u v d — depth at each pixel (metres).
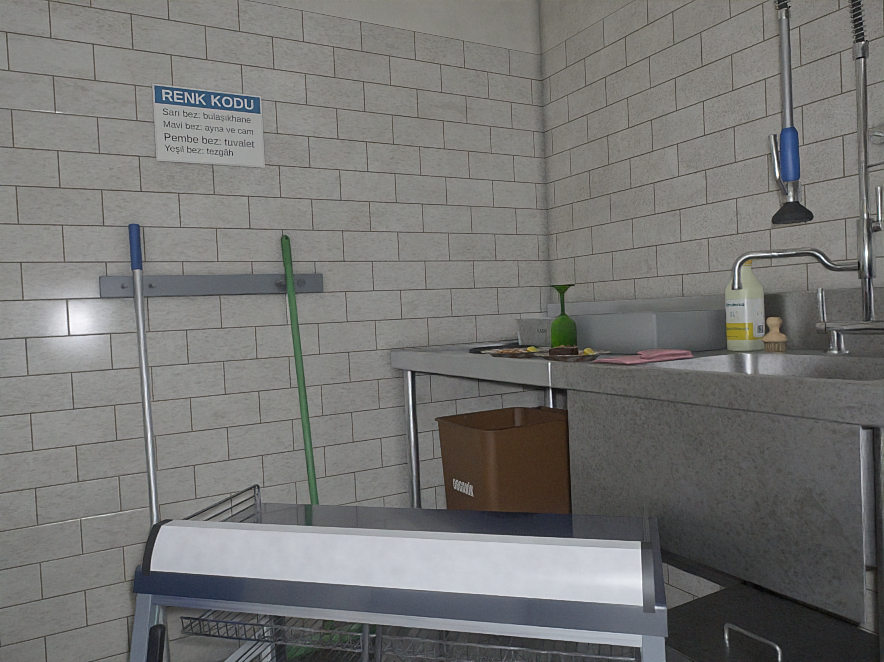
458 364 1.872
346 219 2.198
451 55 2.393
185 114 1.948
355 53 2.212
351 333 2.207
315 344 2.147
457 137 2.406
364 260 2.229
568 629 0.935
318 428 2.152
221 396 2.003
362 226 2.226
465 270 2.424
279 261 2.089
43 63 1.776
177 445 1.942
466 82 2.424
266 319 2.069
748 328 1.716
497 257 2.492
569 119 2.463
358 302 2.219
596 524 1.242
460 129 2.412
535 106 2.578
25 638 1.758
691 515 1.198
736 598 1.583
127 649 1.878
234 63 2.020
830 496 0.974
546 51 2.557
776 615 1.489
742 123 1.840
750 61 1.808
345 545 1.049
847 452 0.949
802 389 0.990
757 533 1.083
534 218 2.576
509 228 2.519
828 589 0.984
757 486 1.078
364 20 2.228
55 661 1.792
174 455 1.938
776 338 1.652
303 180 2.126
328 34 2.166
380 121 2.257
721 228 1.917
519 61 2.540
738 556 1.117
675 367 1.567
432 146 2.355
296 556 1.060
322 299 2.158
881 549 0.934
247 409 2.041
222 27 2.002
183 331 1.950
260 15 2.058
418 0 2.327
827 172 1.642
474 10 2.440
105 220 1.849
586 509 1.448
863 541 0.936
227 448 2.012
